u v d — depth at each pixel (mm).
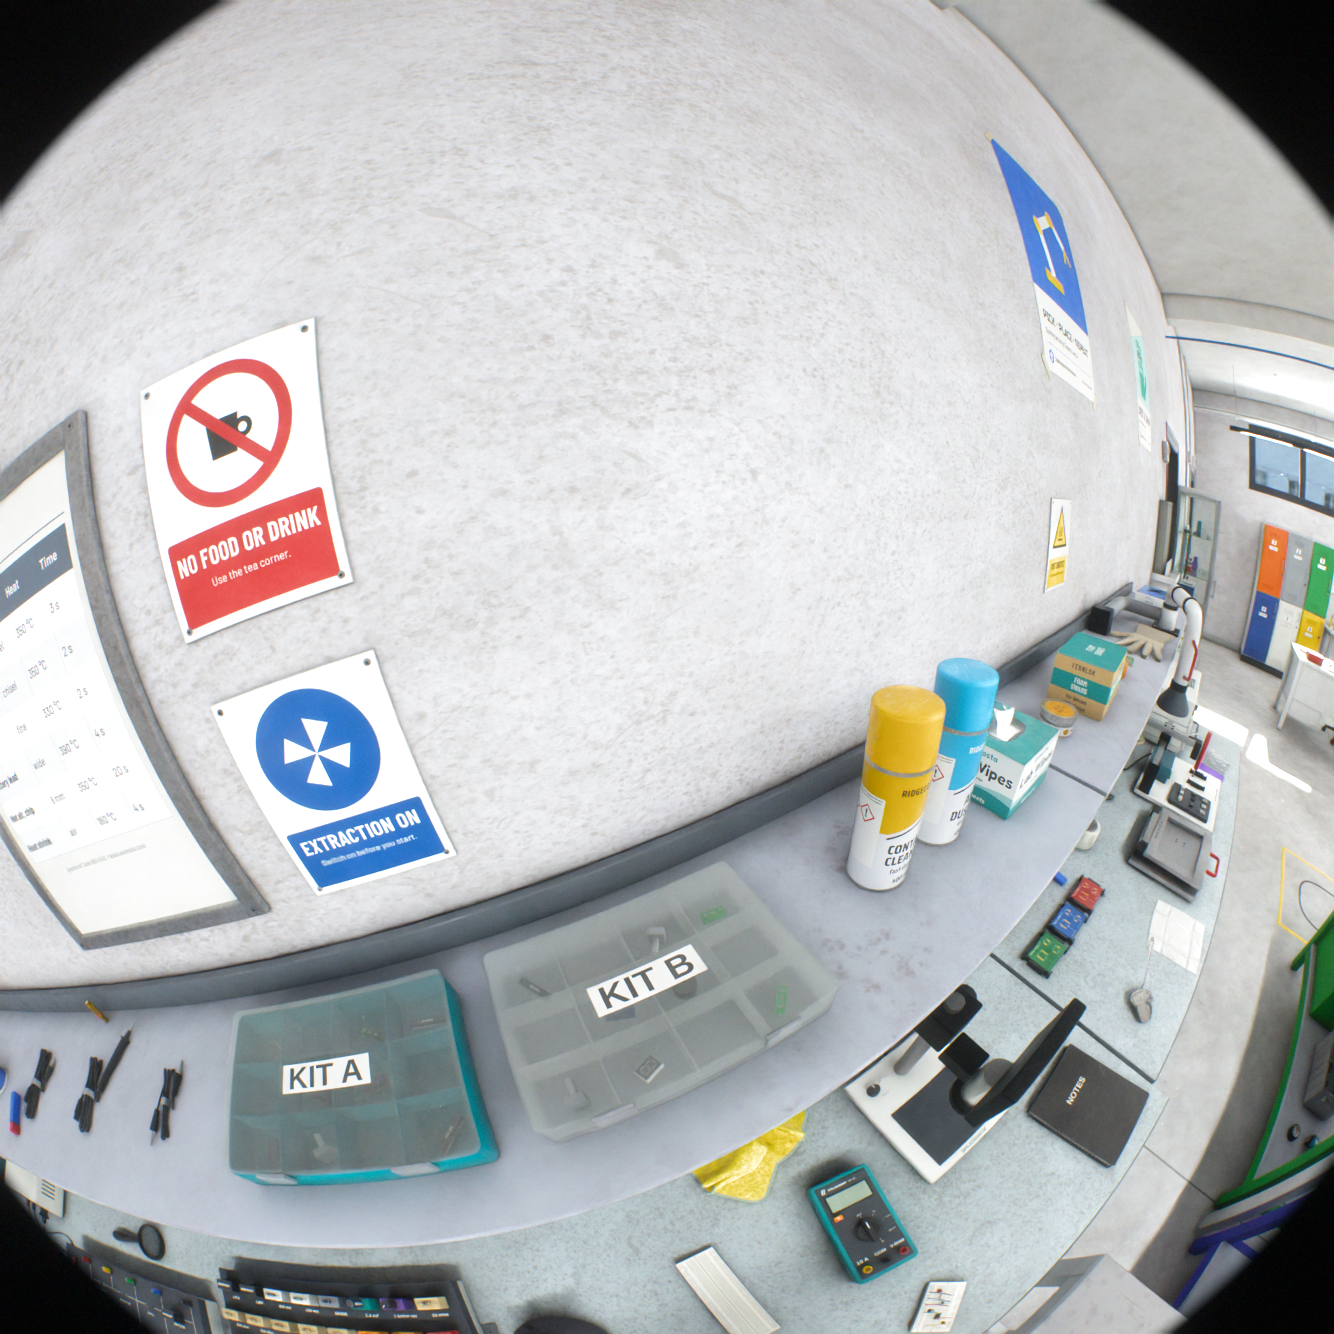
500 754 370
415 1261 236
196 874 259
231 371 171
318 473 233
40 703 143
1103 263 597
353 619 282
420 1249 258
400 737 323
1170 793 785
